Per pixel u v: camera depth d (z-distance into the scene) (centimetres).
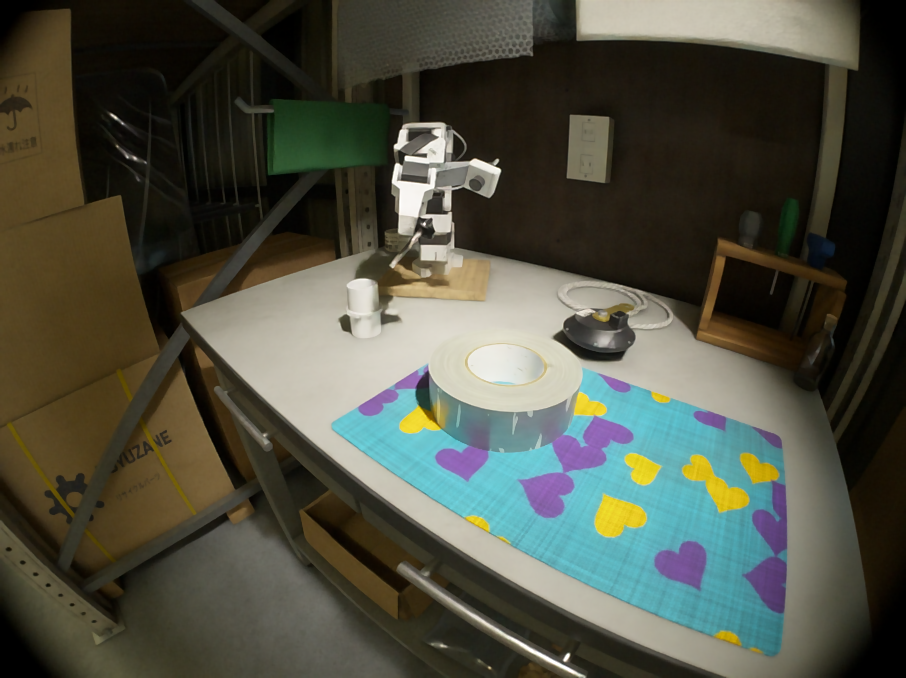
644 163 57.2
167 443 77.8
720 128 46.3
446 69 73.6
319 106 60.5
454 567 22.4
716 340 44.9
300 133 59.2
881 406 46.3
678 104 49.1
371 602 67.1
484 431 28.6
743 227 41.2
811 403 31.5
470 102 73.7
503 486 26.0
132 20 74.5
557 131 65.0
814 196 37.9
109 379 62.9
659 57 47.4
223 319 52.6
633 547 20.2
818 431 27.2
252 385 37.3
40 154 39.4
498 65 66.2
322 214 146.7
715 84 43.6
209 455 89.2
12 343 42.9
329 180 138.6
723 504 22.0
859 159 32.6
